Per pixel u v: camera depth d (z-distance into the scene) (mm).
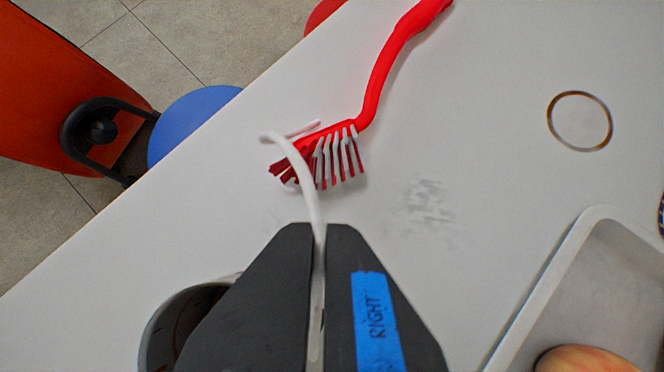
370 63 279
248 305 89
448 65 280
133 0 1137
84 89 542
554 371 196
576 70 281
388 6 292
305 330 82
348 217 249
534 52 284
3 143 474
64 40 488
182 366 72
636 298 239
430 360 76
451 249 245
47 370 222
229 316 85
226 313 86
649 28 292
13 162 1001
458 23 289
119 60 1085
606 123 271
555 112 272
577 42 288
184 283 236
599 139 268
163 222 245
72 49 500
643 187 259
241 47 1106
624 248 236
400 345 79
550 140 267
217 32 1116
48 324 228
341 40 283
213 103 579
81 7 1127
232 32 1118
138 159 1012
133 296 233
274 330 81
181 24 1120
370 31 285
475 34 287
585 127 270
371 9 290
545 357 212
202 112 576
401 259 243
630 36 290
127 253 240
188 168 255
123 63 1083
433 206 252
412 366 74
